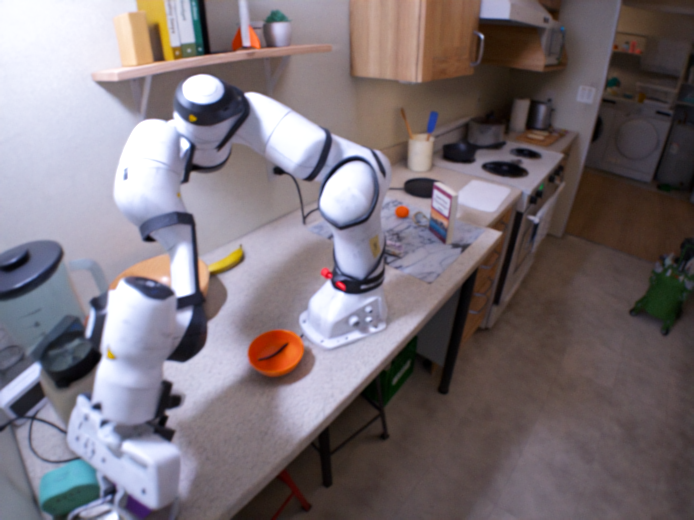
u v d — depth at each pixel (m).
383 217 1.341
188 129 0.604
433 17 1.114
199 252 1.132
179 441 0.614
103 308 0.440
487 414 1.640
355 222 0.631
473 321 1.846
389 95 1.609
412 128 1.862
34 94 0.632
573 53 2.326
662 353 1.875
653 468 1.320
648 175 4.118
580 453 1.432
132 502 0.459
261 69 1.062
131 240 0.938
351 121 1.476
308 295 0.971
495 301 1.965
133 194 0.534
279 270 1.068
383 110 1.616
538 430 1.550
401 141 1.825
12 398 0.579
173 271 0.592
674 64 3.304
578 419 1.578
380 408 1.404
